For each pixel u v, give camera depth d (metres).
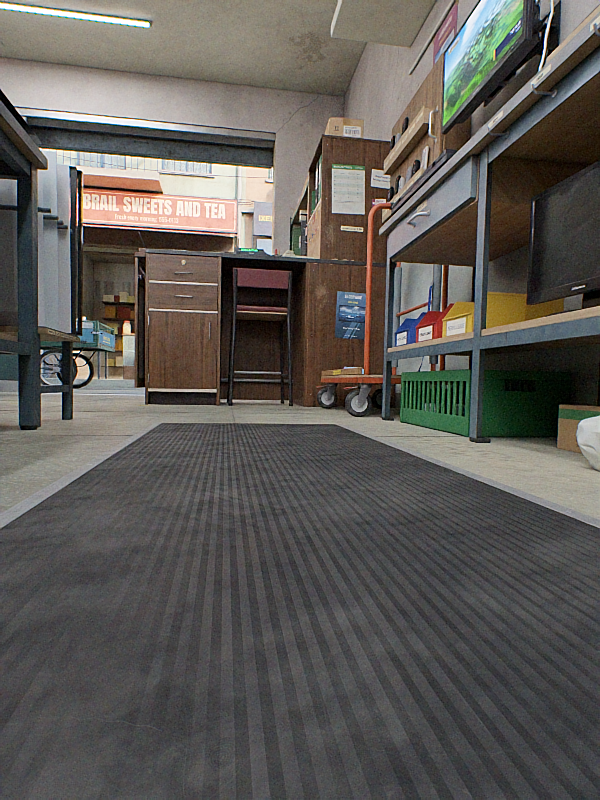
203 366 2.789
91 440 1.113
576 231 1.018
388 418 1.924
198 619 0.286
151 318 2.731
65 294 1.523
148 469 0.760
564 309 1.502
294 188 4.391
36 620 0.281
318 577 0.353
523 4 1.441
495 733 0.197
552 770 0.178
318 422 1.758
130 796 0.163
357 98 3.963
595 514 0.551
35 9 3.413
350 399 2.065
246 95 4.283
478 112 2.037
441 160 1.362
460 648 0.261
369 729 0.198
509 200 1.255
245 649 0.256
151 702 0.211
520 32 1.458
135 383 2.723
